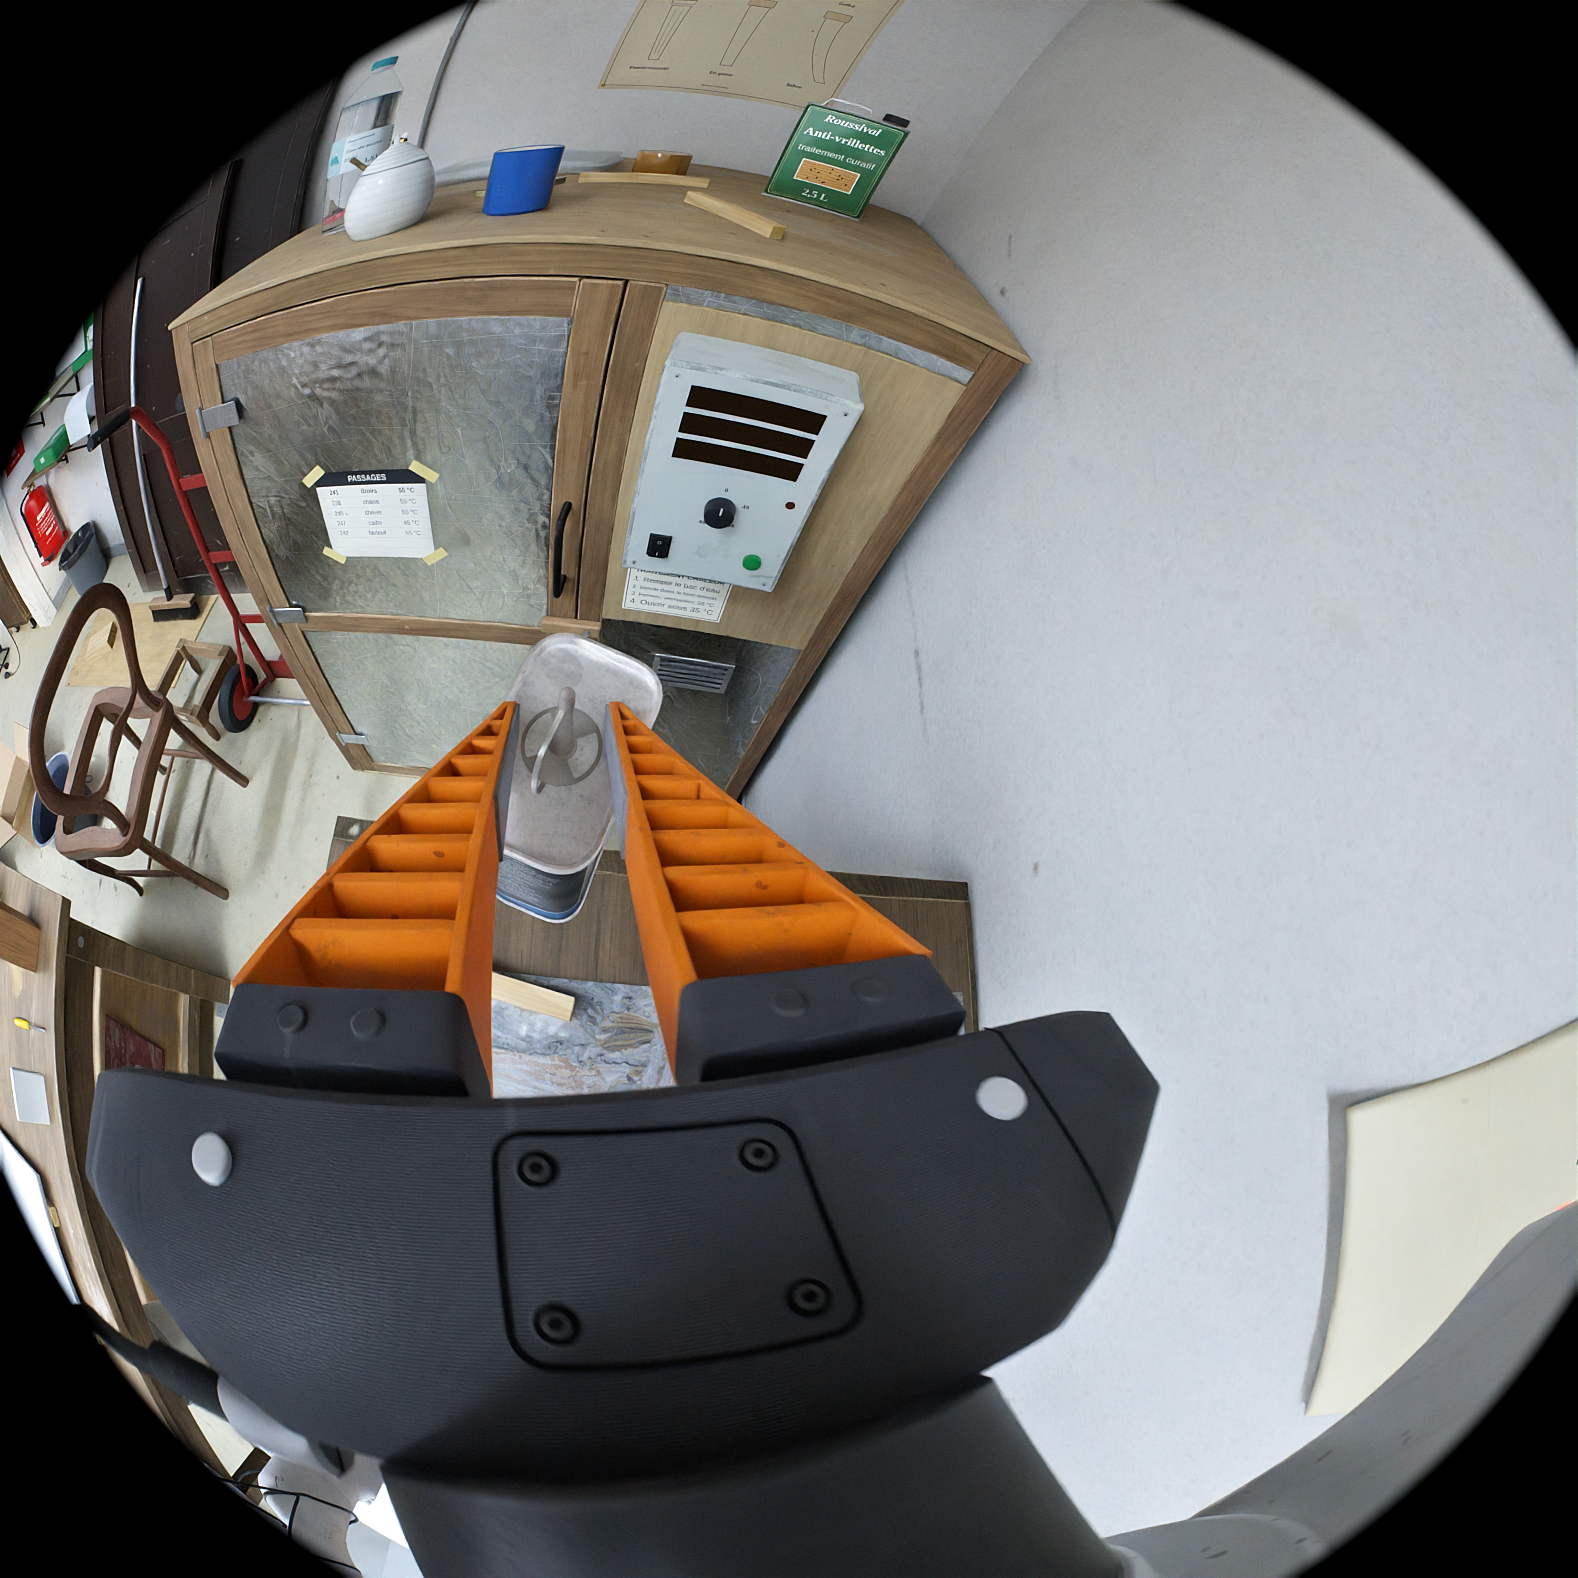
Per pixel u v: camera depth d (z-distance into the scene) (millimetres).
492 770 117
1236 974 286
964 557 637
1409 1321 84
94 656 767
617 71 322
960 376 497
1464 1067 127
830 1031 72
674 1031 81
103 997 551
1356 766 220
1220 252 223
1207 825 323
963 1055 67
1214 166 168
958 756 622
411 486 548
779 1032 71
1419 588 169
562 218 319
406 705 1012
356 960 67
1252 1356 168
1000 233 531
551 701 174
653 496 554
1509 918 120
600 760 176
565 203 347
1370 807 211
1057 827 465
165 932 830
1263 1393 142
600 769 175
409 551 651
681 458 510
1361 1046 193
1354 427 182
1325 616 235
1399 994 178
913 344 459
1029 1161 54
